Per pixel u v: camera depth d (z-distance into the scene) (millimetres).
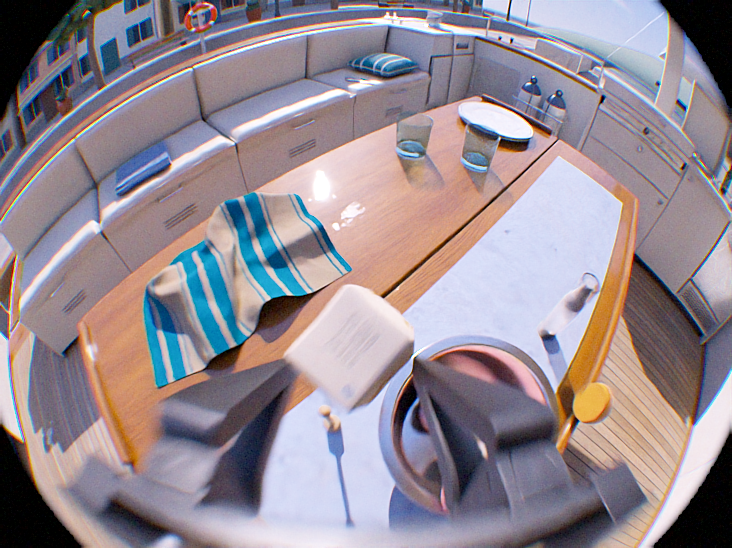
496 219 574
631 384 1005
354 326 116
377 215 565
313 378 113
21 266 1305
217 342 375
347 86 1611
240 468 84
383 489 299
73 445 692
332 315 119
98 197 1063
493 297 465
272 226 532
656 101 1093
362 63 1717
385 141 729
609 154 1268
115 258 1069
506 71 1936
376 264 497
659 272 1296
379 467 317
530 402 72
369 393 113
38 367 866
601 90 1055
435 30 1742
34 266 769
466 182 639
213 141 1223
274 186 613
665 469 629
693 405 802
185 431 60
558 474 52
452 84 2128
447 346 329
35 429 601
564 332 426
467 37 1850
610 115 1117
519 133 784
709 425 510
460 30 1953
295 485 297
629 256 518
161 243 1257
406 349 113
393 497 292
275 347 407
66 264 820
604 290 483
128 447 284
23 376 770
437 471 311
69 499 443
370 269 491
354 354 114
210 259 466
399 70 1703
